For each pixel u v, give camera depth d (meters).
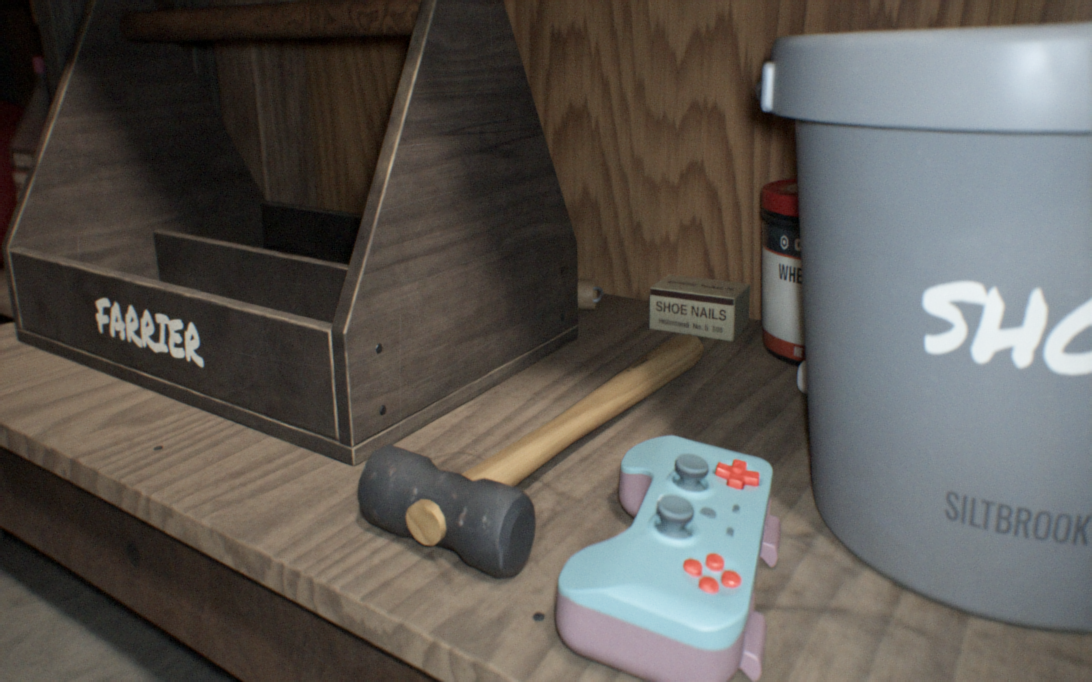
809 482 0.531
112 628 0.764
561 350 0.771
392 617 0.415
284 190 1.168
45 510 0.687
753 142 0.836
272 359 0.592
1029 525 0.378
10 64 1.692
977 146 0.343
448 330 0.630
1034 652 0.383
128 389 0.705
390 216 0.564
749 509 0.423
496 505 0.427
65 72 0.836
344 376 0.549
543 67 0.965
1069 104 0.311
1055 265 0.341
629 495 0.474
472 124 0.628
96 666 0.718
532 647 0.390
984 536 0.388
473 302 0.652
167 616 0.599
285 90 1.152
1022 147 0.334
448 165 0.609
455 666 0.393
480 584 0.436
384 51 1.106
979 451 0.378
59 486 0.662
